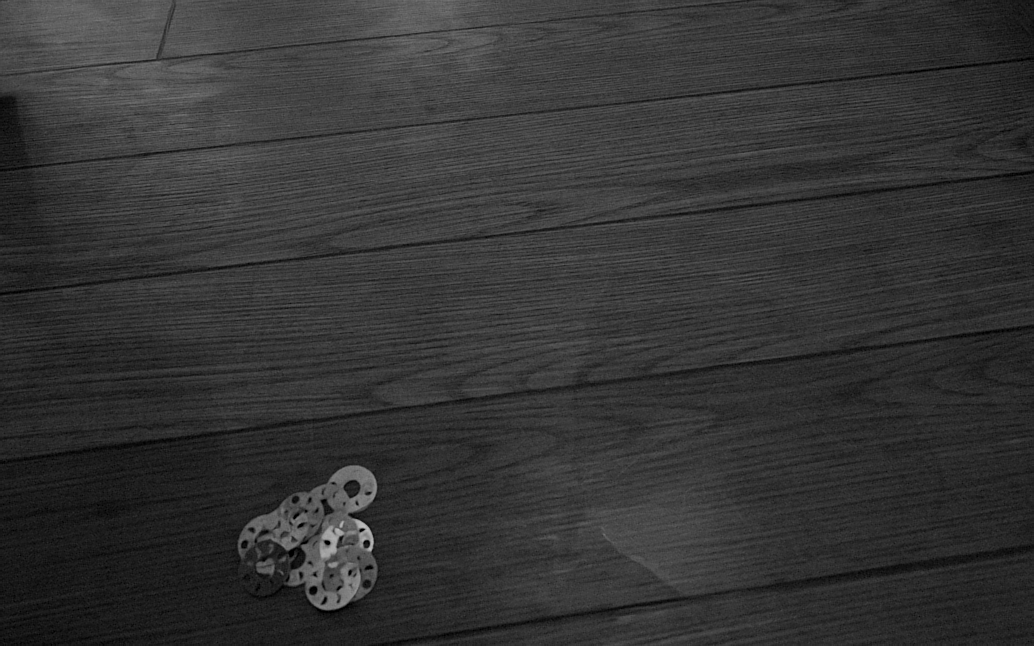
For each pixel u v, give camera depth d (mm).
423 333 557
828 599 433
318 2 842
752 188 642
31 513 479
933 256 590
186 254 612
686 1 824
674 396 519
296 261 605
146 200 653
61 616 439
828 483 477
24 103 742
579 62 760
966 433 496
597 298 573
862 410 508
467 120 708
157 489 486
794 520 463
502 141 688
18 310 581
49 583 451
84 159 688
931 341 541
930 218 615
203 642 428
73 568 456
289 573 449
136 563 457
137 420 518
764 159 664
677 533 460
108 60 784
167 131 710
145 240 623
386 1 840
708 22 798
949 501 468
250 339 558
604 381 528
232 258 608
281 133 704
